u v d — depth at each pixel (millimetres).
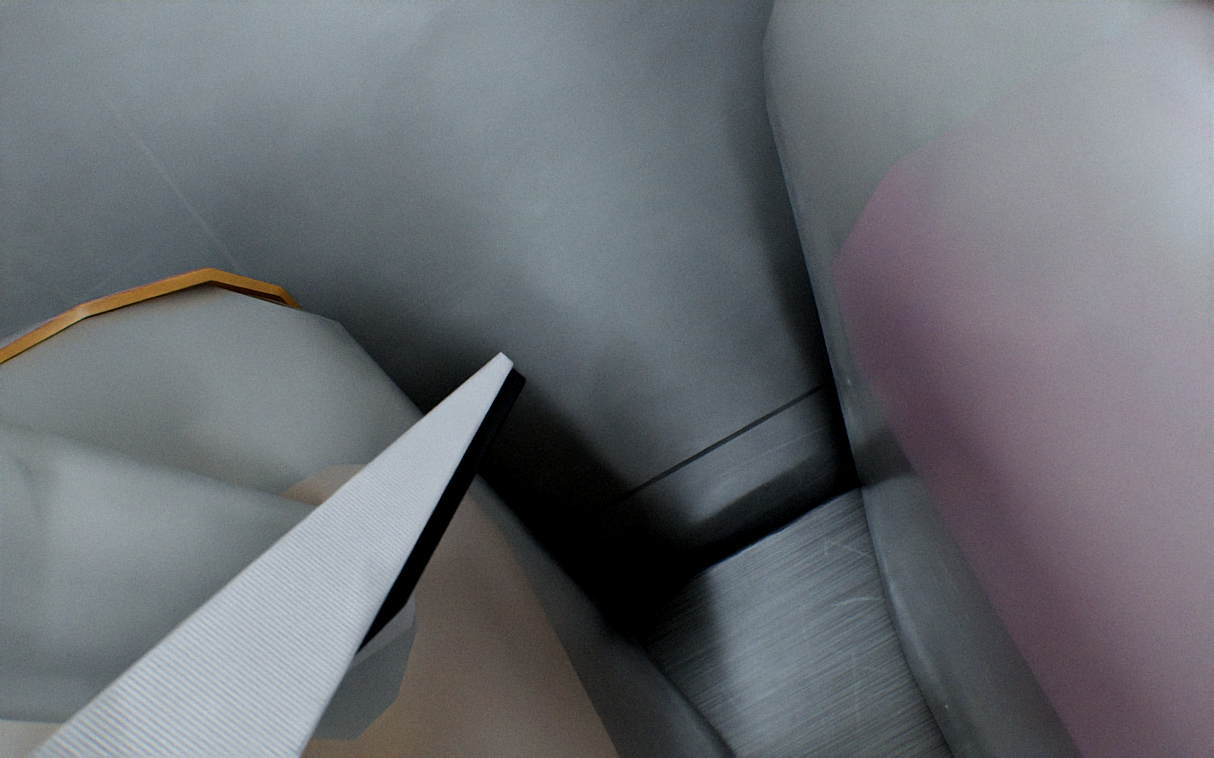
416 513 72
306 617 59
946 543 128
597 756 110
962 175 79
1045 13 72
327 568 62
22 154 146
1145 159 65
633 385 247
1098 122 67
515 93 173
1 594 64
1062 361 73
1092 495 73
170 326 116
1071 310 71
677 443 274
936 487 118
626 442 264
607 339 231
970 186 79
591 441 258
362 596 63
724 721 293
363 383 121
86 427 103
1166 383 64
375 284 192
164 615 74
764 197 216
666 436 270
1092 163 68
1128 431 68
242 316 120
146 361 110
